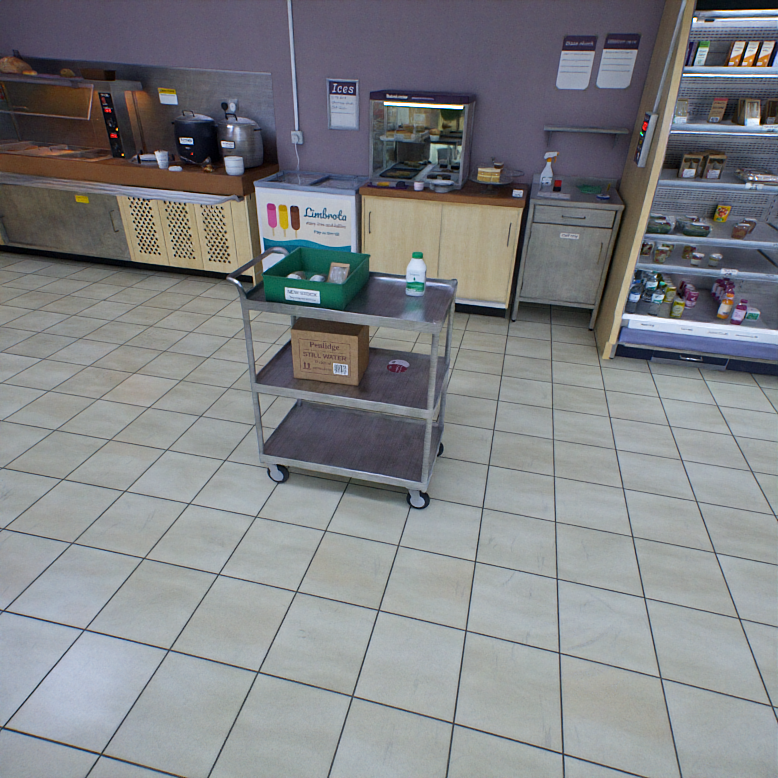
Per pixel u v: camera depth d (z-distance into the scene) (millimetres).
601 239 3619
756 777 1493
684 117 3138
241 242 4245
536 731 1561
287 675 1674
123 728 1538
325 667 1698
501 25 3691
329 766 1468
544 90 3811
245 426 2786
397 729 1551
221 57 4197
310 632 1798
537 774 1470
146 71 4377
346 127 4214
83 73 4205
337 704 1604
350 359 2132
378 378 2246
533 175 4051
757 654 1797
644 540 2201
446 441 2729
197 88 4347
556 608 1910
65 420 2784
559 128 3752
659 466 2615
